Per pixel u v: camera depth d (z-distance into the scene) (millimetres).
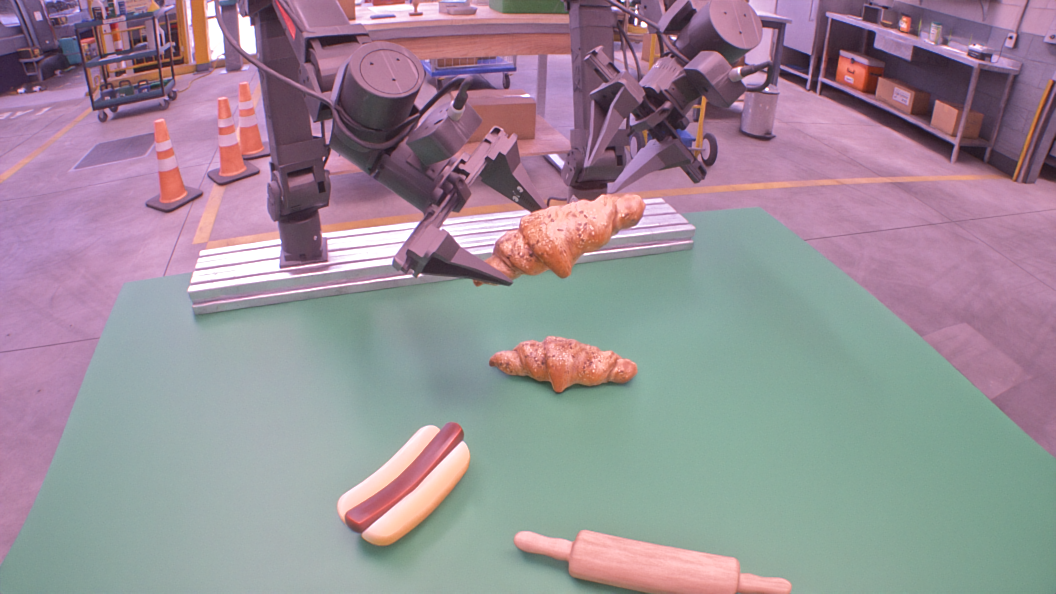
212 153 3506
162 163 2728
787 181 3430
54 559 423
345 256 836
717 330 795
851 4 5353
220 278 776
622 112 546
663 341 770
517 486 565
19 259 2322
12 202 2898
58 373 1686
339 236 889
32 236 2527
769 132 4107
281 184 726
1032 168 4028
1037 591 434
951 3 4407
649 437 626
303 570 464
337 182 3097
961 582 448
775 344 772
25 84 6026
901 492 551
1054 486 539
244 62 6013
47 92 5640
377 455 587
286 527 500
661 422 646
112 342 699
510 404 662
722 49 526
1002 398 1796
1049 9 3634
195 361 684
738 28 519
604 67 551
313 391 659
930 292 2421
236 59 5660
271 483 542
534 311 815
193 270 2302
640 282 889
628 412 658
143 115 4417
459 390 677
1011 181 4095
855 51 5685
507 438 618
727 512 542
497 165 553
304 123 720
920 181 3731
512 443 613
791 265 958
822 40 5491
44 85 6040
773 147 3978
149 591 415
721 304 849
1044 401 1775
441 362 716
